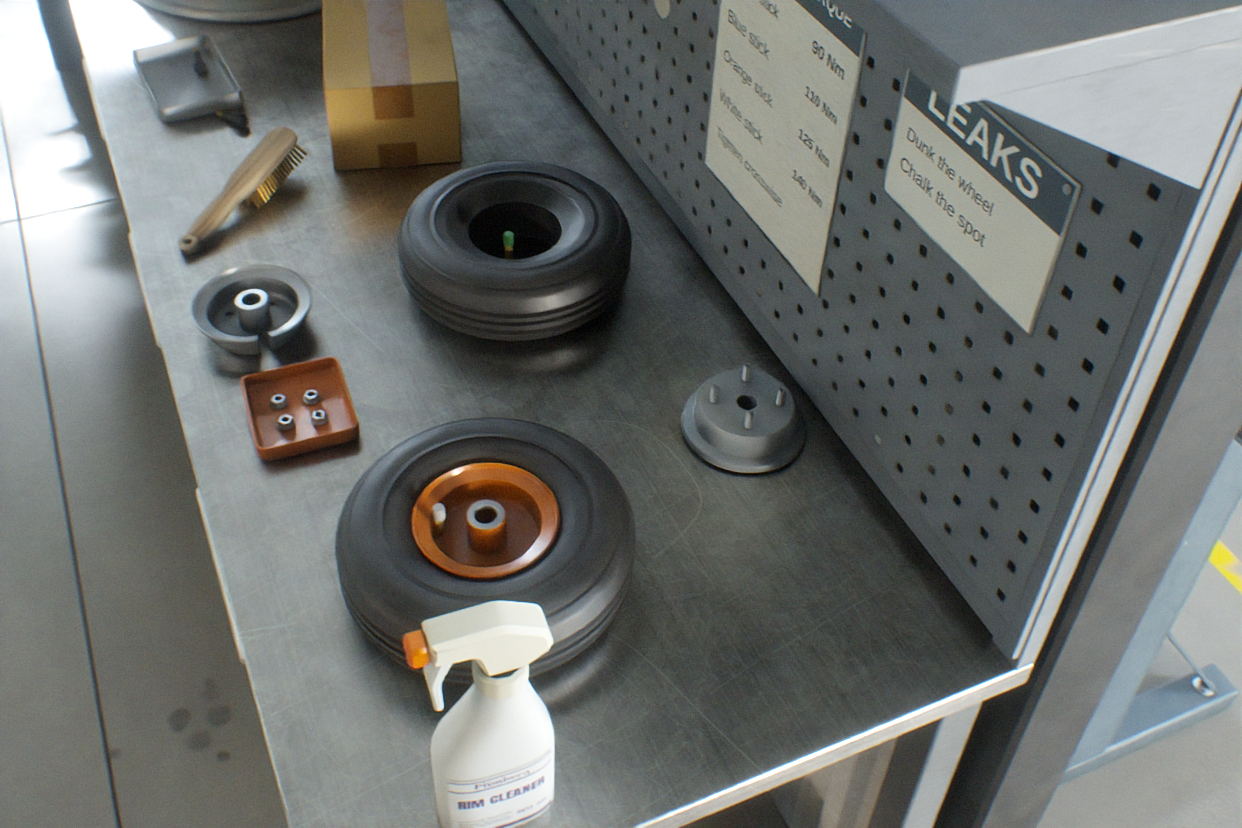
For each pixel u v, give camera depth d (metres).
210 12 1.894
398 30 1.662
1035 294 0.944
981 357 1.028
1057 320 0.931
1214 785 2.009
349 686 1.079
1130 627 1.128
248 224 1.542
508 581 1.069
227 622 2.175
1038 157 0.904
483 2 1.973
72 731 2.015
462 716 0.909
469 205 1.466
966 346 1.046
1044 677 1.125
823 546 1.206
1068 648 1.100
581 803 1.008
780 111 1.229
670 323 1.433
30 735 2.008
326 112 1.730
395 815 0.996
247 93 1.759
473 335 1.387
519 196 1.487
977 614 1.128
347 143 1.605
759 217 1.324
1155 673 2.158
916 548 1.207
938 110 0.998
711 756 1.041
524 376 1.363
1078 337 0.914
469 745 0.904
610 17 1.566
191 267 1.479
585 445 1.292
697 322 1.436
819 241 1.221
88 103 3.349
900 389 1.155
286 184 1.605
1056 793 1.990
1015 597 1.067
